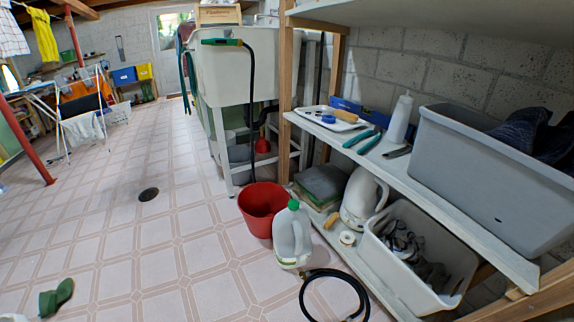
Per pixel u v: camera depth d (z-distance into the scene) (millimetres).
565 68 151
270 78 789
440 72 408
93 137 1543
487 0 132
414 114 534
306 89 928
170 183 1171
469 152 234
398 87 554
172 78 3732
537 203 146
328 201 783
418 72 470
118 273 626
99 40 2500
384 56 555
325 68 845
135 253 724
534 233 152
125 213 926
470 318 232
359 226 674
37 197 961
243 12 1418
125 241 771
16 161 1507
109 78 2751
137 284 603
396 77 546
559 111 180
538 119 158
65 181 1158
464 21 232
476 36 283
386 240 594
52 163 1428
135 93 3469
